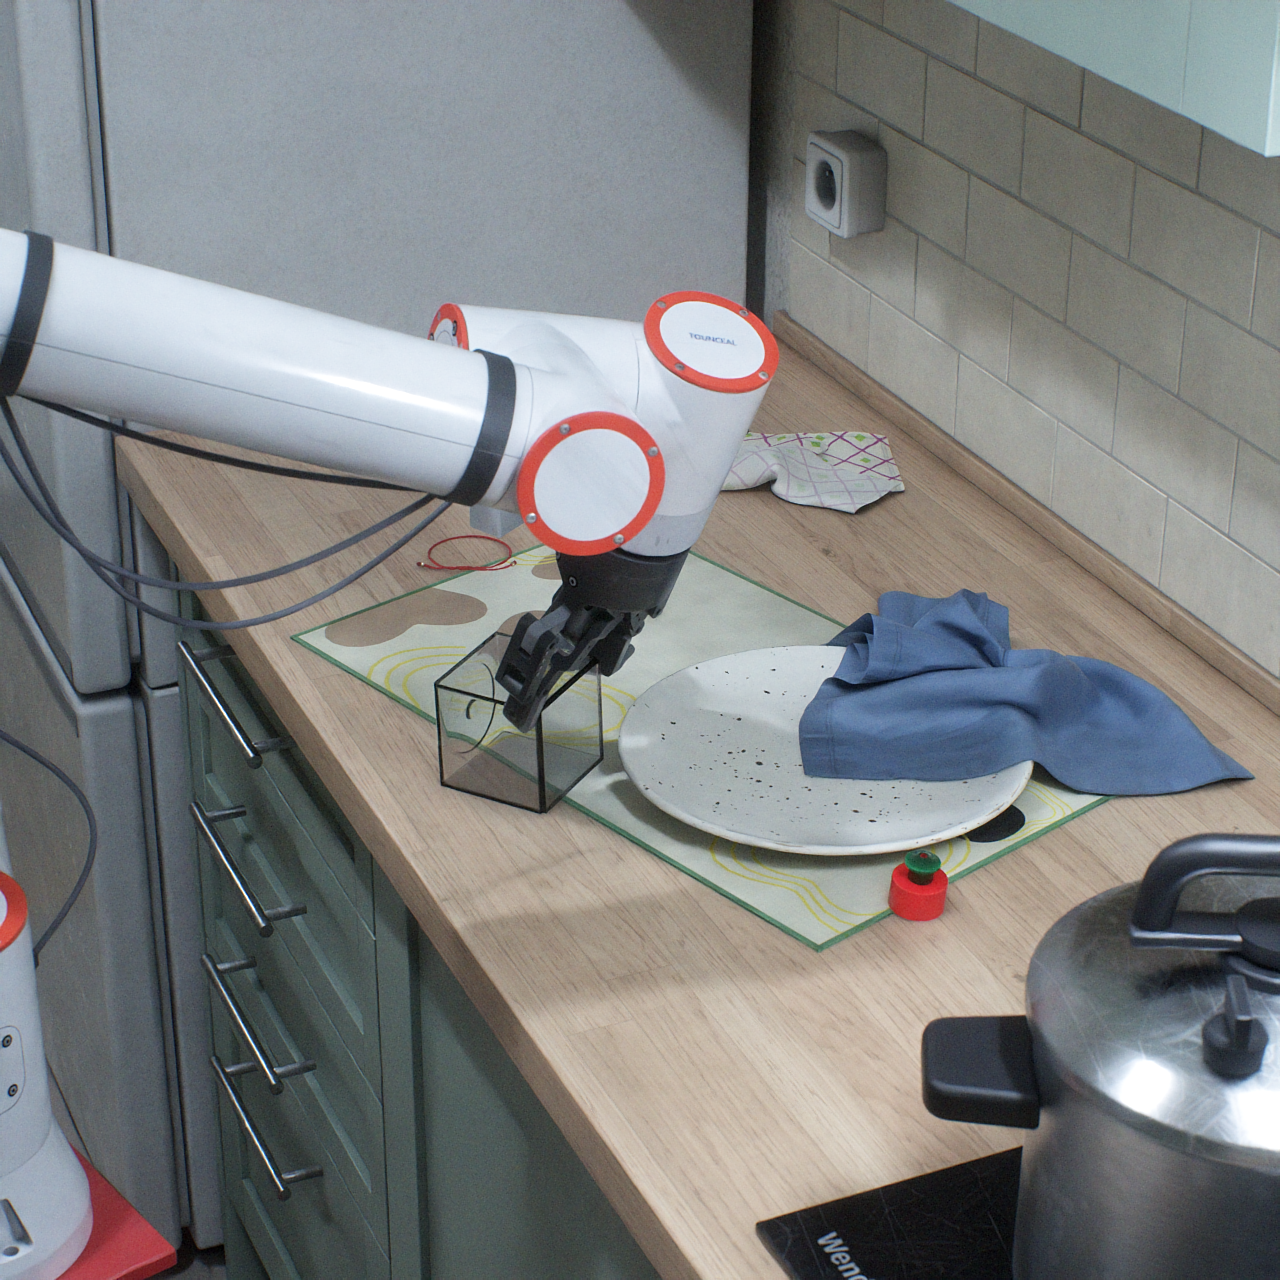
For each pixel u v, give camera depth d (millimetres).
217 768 2409
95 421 1409
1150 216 1957
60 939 2764
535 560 2118
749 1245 1418
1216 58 1303
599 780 1828
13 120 2241
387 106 2318
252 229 2315
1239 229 1862
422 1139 2007
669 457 1590
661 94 2418
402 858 1754
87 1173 1635
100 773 2472
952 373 2262
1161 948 1276
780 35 2452
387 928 1967
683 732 1861
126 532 2397
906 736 1861
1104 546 2095
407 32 2297
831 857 1747
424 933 1913
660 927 1678
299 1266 2477
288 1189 2262
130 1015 2594
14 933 1476
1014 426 2186
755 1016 1598
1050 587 2091
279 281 2345
